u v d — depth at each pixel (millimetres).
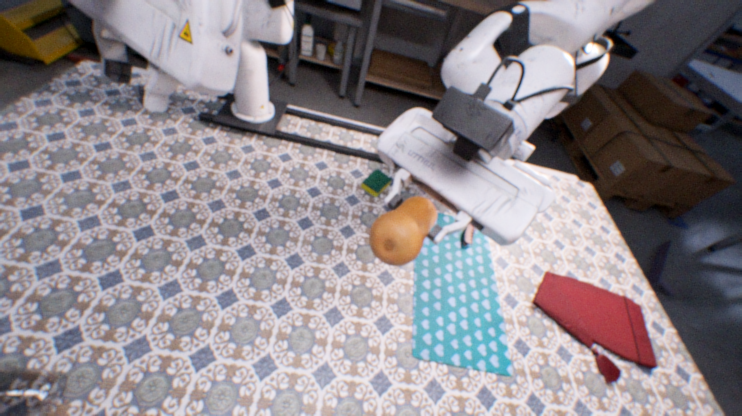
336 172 842
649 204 2284
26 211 579
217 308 548
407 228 272
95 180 655
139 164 708
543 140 2716
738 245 2361
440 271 710
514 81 319
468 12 2397
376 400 514
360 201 794
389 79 2345
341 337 566
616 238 943
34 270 519
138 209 635
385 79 2338
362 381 527
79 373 448
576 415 575
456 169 320
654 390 645
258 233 665
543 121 2964
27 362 442
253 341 528
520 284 742
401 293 652
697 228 2380
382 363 554
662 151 2094
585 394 605
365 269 669
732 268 2153
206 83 216
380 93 2577
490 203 300
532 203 291
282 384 498
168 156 742
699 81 2523
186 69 210
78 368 451
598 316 720
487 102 321
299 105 2196
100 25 249
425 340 597
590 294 759
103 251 565
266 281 601
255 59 733
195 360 491
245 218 681
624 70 2654
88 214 604
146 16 213
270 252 642
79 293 513
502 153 336
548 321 693
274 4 636
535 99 313
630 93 2578
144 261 571
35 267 523
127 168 693
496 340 632
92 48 2003
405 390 534
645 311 780
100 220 602
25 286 502
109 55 263
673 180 2085
